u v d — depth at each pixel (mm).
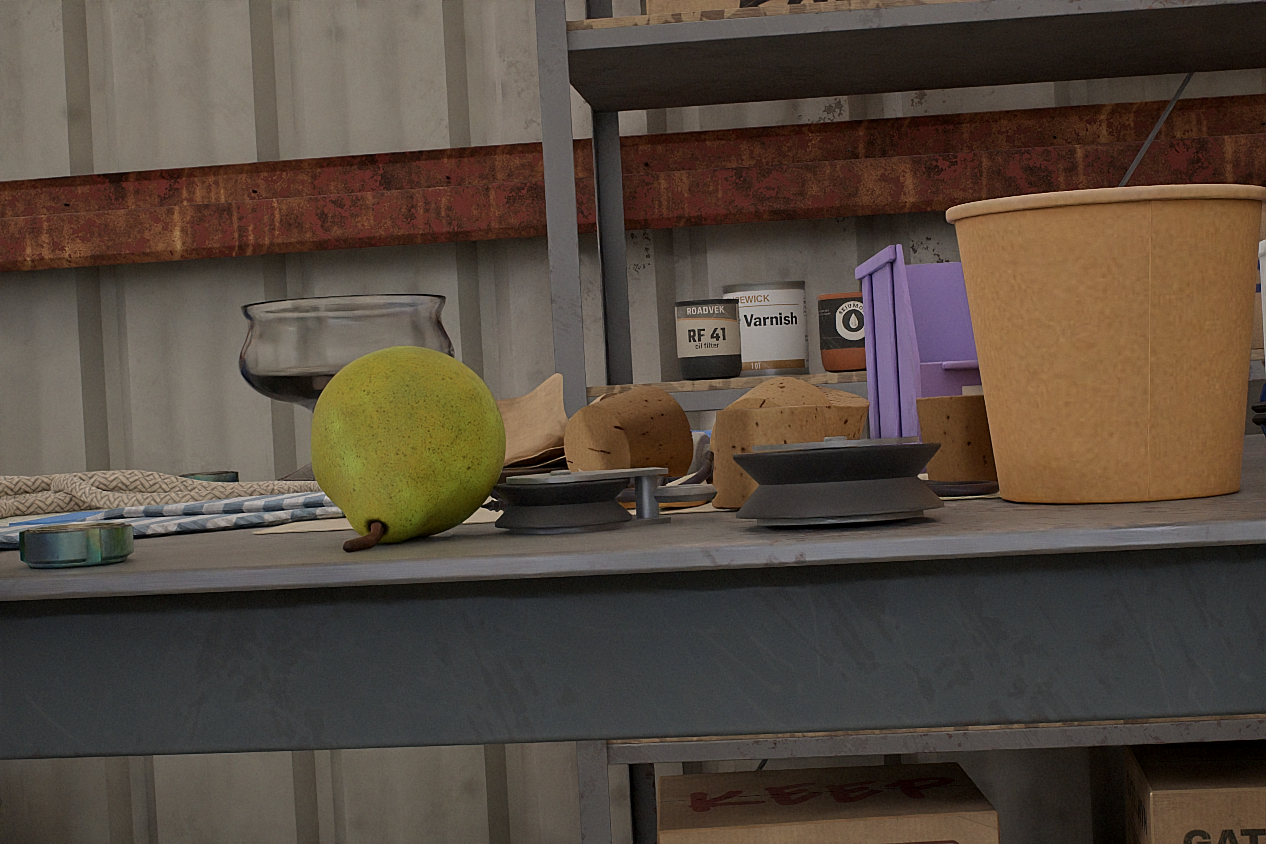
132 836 3073
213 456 3016
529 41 2952
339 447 673
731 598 643
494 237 2770
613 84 2473
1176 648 628
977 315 710
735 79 2486
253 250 2803
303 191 2988
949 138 2885
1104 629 631
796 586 641
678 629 645
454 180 2963
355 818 3003
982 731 2179
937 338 1223
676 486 728
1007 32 2248
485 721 653
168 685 664
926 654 637
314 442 686
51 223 2826
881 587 638
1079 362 674
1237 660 626
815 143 2905
